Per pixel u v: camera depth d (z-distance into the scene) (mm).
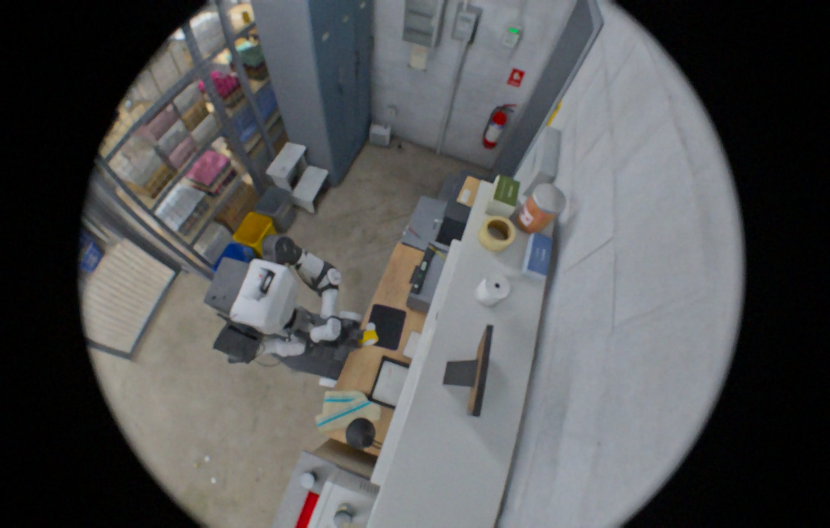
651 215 486
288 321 1300
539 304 795
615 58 826
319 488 1245
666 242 429
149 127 1381
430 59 2495
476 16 2047
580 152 925
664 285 406
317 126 2359
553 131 1205
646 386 372
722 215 322
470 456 624
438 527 557
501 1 1900
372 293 2615
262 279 1027
